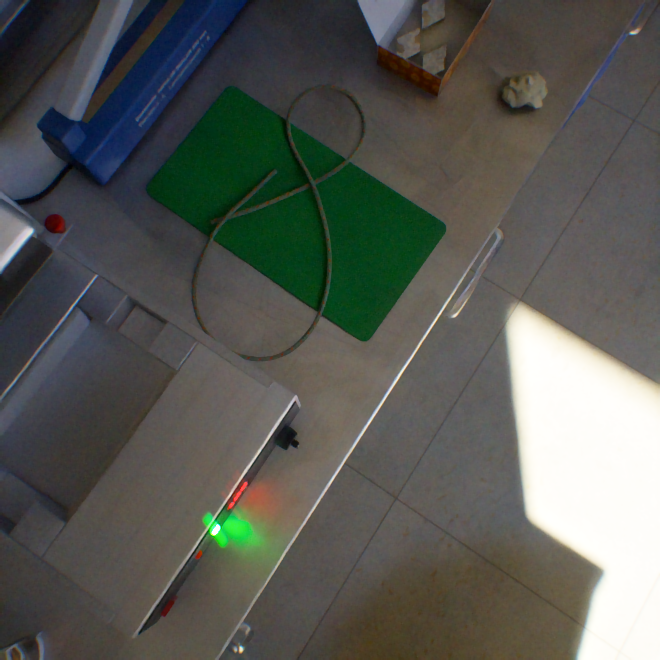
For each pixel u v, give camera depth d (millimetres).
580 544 1680
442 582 1663
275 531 843
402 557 1676
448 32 991
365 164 949
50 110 853
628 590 1657
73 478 805
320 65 983
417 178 944
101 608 727
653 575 1664
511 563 1672
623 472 1717
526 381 1768
